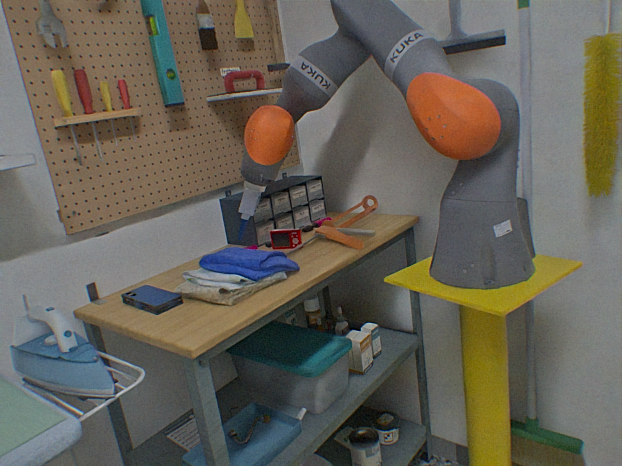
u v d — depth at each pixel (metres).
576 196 1.308
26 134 1.107
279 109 1.295
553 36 1.233
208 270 1.206
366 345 1.532
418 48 1.135
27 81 1.082
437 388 1.772
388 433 1.743
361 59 1.317
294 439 1.287
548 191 1.347
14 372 1.121
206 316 1.060
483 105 1.025
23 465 0.749
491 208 1.094
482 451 1.310
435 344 1.721
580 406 1.470
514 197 1.120
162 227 1.395
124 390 0.948
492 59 1.335
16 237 1.105
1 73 1.062
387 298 1.790
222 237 1.567
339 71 1.278
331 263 1.273
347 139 1.693
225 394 1.531
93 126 1.174
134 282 1.339
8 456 0.760
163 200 1.366
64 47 1.137
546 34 1.241
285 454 1.238
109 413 1.281
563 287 1.398
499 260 1.104
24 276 1.124
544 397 1.532
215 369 1.581
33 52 1.087
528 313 1.407
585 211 1.306
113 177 1.249
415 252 1.636
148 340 1.015
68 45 1.143
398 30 1.161
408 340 1.692
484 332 1.208
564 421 1.515
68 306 1.205
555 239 1.373
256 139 1.294
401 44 1.154
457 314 1.633
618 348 1.357
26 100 1.103
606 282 1.326
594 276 1.340
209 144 1.476
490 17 1.307
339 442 1.805
